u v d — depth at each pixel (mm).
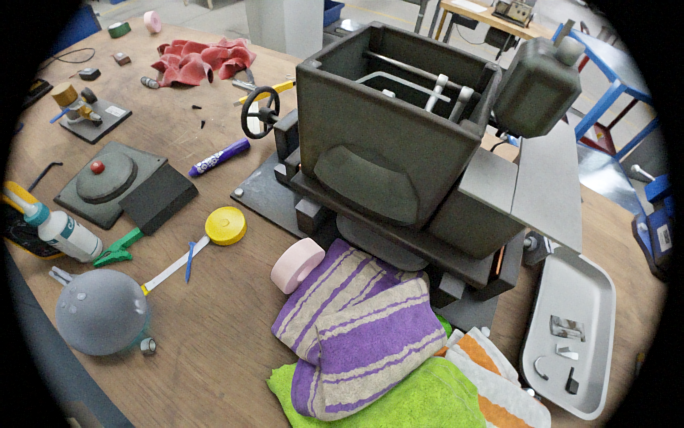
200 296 310
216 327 293
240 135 469
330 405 191
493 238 236
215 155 413
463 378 205
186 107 508
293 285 296
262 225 371
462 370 227
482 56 2886
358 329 212
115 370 252
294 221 369
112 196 364
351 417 209
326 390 199
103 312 218
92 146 436
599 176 1447
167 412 238
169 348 274
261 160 438
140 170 402
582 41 953
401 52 286
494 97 207
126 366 256
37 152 421
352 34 248
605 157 1577
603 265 376
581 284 350
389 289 250
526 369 260
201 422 237
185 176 409
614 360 291
